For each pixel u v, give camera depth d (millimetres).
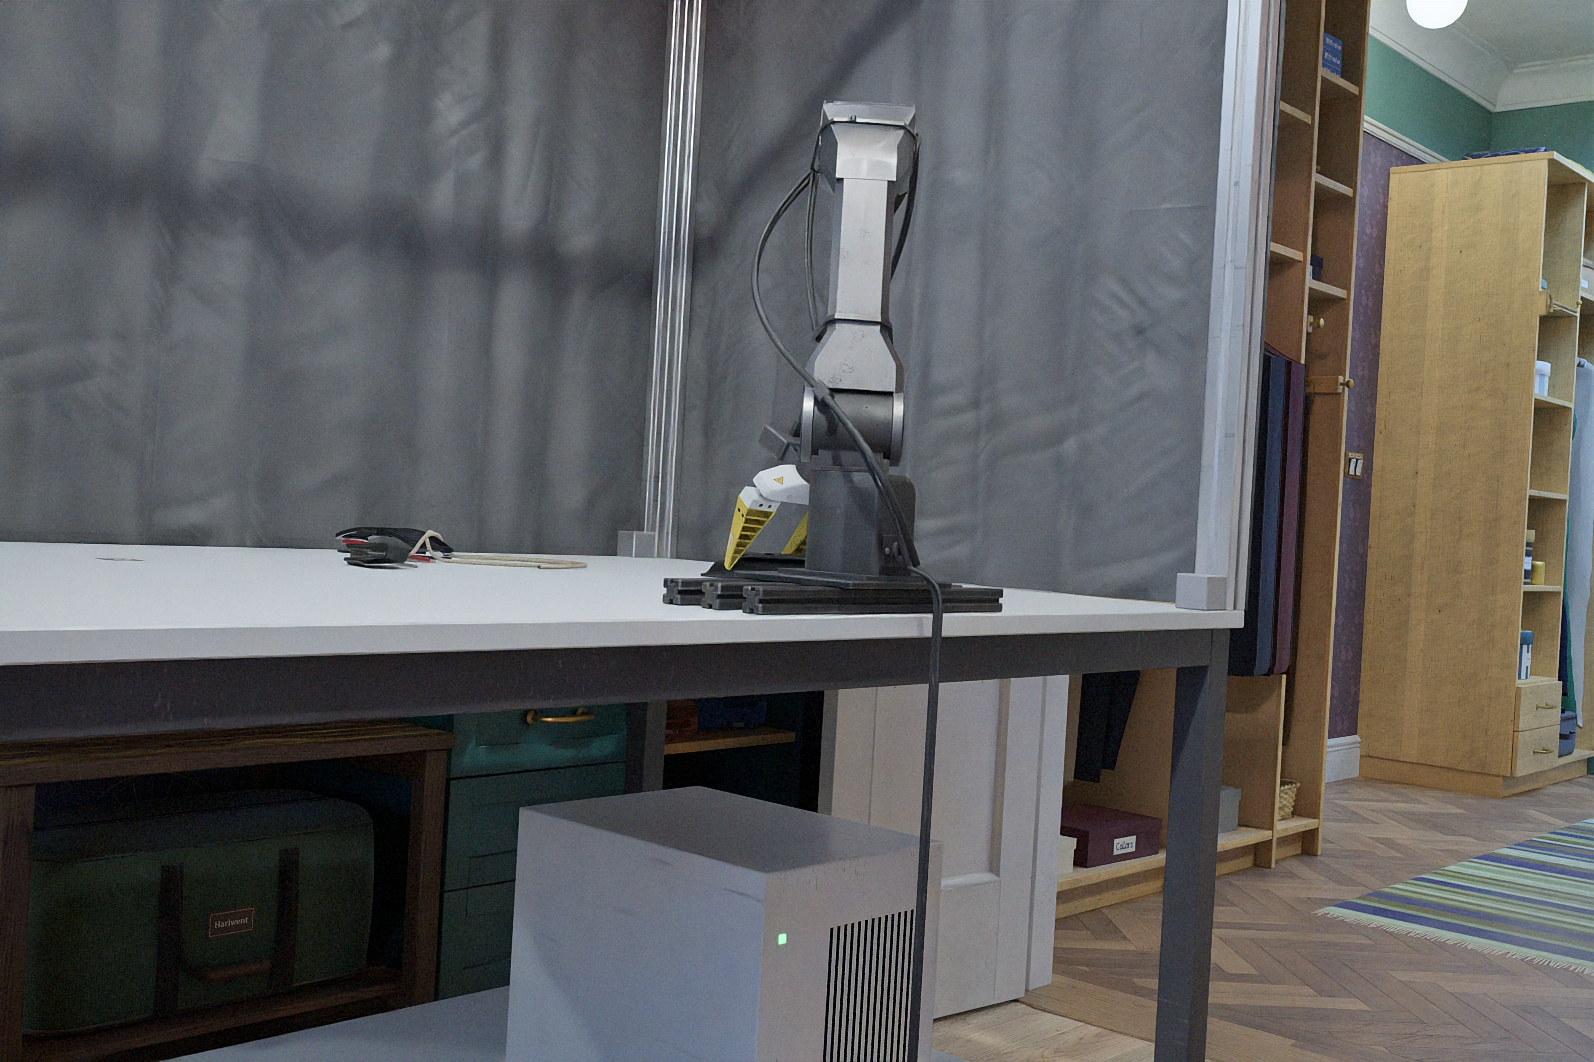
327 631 907
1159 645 1593
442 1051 1838
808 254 1411
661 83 2323
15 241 1681
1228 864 4162
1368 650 6013
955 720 2792
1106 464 1836
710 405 2295
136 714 839
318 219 1939
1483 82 6585
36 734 802
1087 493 1847
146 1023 2086
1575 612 6378
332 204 1950
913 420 2027
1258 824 4274
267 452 1907
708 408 2298
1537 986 3241
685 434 2311
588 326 2233
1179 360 1796
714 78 2311
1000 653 1397
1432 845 4707
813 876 1489
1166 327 1804
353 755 2208
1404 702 5917
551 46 2159
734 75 2276
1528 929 3705
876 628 1258
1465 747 5765
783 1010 1468
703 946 1494
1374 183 5924
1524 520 5656
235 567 1425
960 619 1337
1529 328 5666
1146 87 1828
